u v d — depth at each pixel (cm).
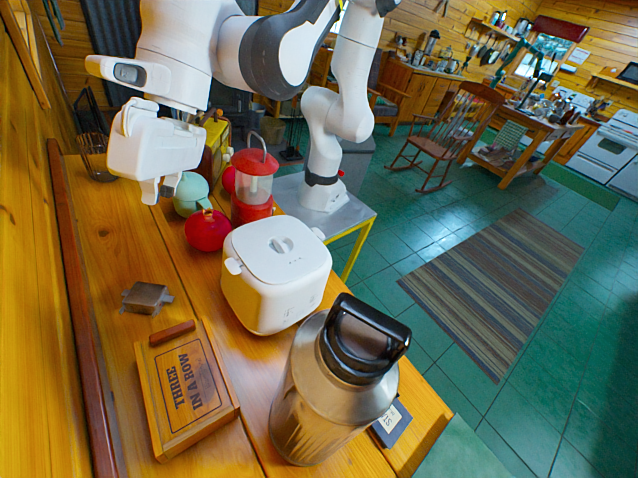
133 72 30.6
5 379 19.1
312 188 94.9
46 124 74.3
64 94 208.6
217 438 36.0
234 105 245.7
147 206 63.6
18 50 65.8
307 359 24.6
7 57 54.4
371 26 65.6
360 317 21.2
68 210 51.0
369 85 393.1
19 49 65.8
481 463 40.1
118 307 45.1
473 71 592.3
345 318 23.9
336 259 187.7
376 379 22.0
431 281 195.3
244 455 35.5
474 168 406.0
